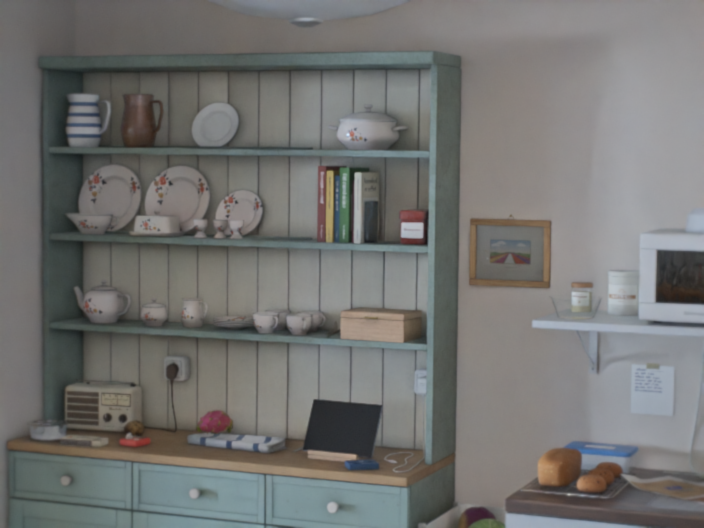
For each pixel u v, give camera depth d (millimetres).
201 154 5142
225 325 5187
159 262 5463
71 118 5327
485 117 5014
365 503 4771
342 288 5212
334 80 5178
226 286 5373
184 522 5004
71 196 5496
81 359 5595
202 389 5430
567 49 4902
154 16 5435
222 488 4950
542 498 4438
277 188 5279
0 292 5200
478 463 5093
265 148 5189
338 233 5017
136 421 5315
